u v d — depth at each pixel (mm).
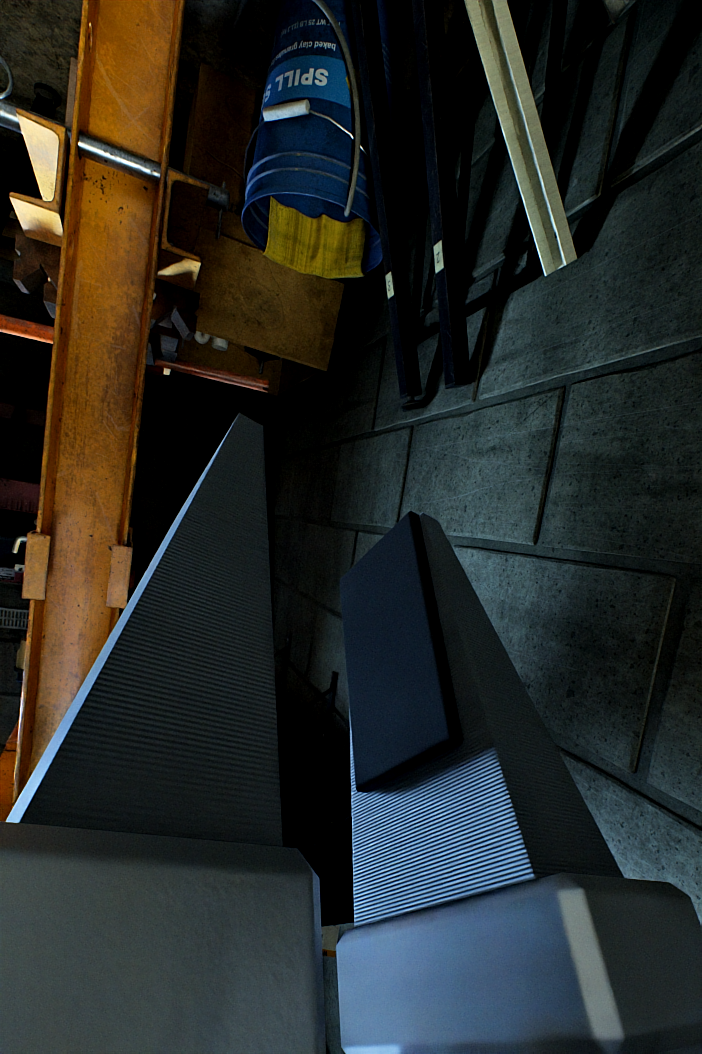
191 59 1208
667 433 540
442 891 55
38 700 610
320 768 1217
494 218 860
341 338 1496
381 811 66
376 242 1189
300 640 1567
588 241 666
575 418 656
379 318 1257
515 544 743
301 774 1171
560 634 645
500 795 53
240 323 1327
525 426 742
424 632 66
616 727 561
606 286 632
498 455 791
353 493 1299
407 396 996
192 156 1234
